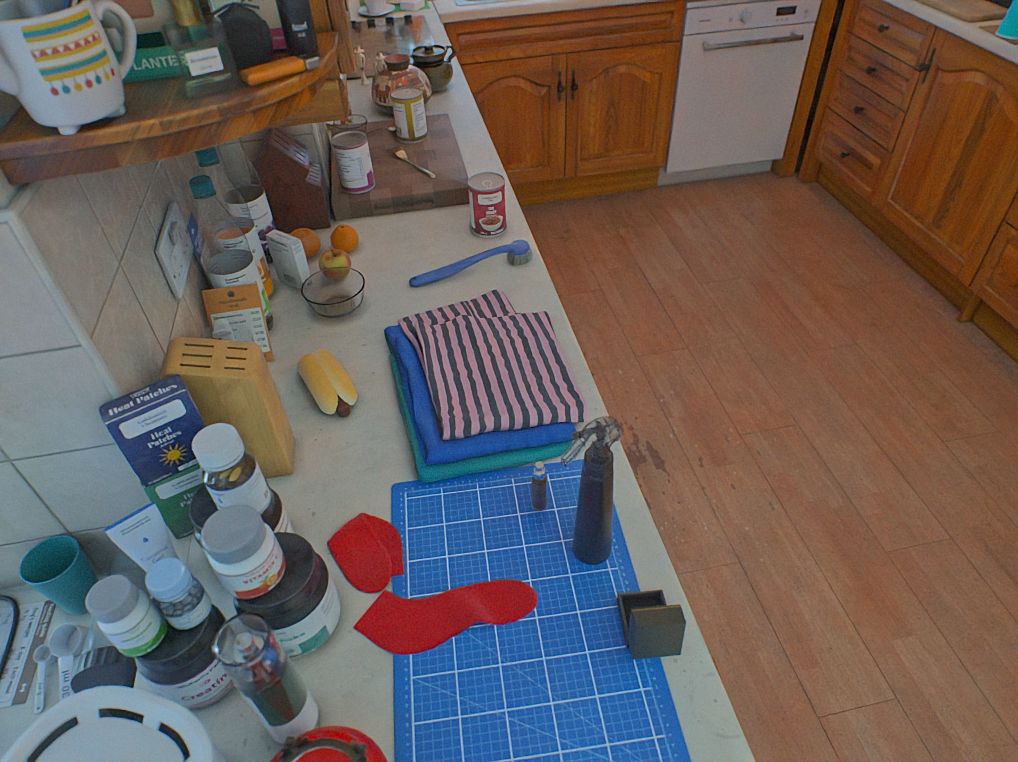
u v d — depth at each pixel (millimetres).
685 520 1987
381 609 833
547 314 1225
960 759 1504
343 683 773
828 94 3073
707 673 765
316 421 1072
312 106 867
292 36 722
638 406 2323
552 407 1019
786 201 3255
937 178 2535
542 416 1003
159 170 1058
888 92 2706
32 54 570
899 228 2773
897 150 2710
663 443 2201
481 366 1103
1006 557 1856
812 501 2016
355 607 841
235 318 1151
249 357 890
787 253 2942
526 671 773
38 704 860
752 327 2597
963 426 2200
